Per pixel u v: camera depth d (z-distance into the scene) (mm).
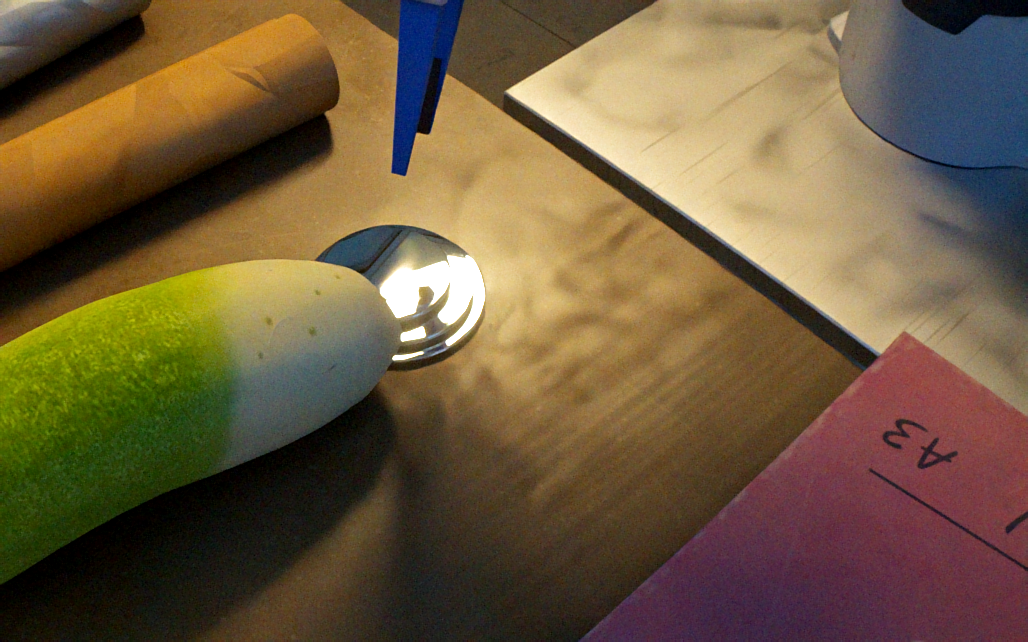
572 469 505
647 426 513
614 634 439
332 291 501
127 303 485
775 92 848
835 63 859
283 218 612
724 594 442
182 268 600
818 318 731
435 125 639
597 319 550
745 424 506
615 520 488
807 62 863
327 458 525
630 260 568
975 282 723
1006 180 770
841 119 824
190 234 613
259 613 485
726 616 436
